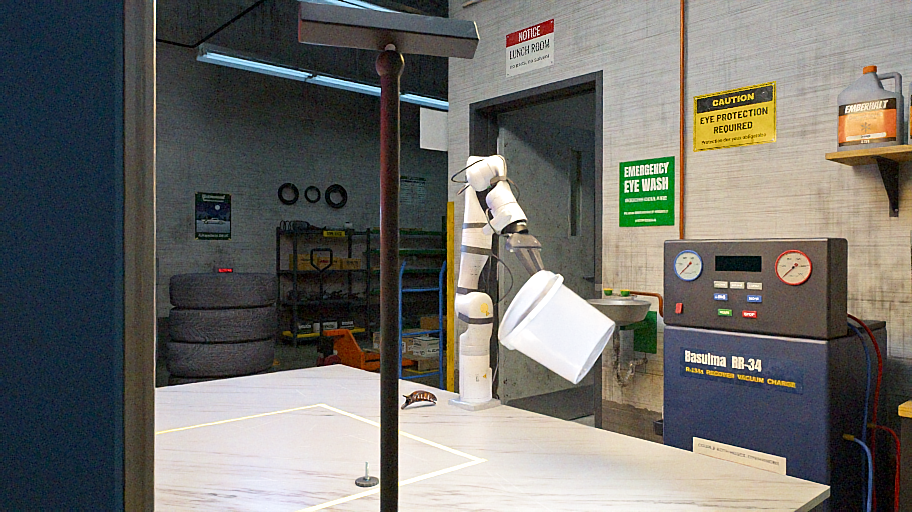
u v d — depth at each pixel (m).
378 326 8.956
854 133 2.186
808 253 1.900
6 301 0.798
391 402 0.608
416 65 9.694
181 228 7.426
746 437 2.038
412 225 9.658
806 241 1.904
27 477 0.680
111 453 0.424
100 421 0.446
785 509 1.175
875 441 2.143
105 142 0.435
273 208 8.177
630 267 3.121
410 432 1.673
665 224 2.975
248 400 2.030
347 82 7.437
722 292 2.096
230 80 7.800
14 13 0.745
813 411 1.890
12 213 0.759
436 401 2.022
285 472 1.367
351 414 1.857
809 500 1.218
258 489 1.268
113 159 0.420
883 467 2.202
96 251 0.454
